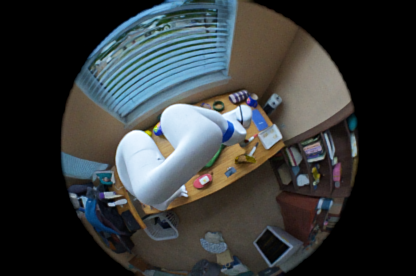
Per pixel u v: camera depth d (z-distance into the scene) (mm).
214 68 553
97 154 480
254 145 675
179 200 579
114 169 637
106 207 407
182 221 1149
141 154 128
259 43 325
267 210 1166
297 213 638
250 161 435
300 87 538
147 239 946
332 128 301
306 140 589
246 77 715
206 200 1253
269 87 985
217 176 624
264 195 1244
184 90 590
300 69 388
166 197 128
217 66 558
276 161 1294
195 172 150
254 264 659
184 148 117
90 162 459
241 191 1280
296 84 566
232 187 1299
